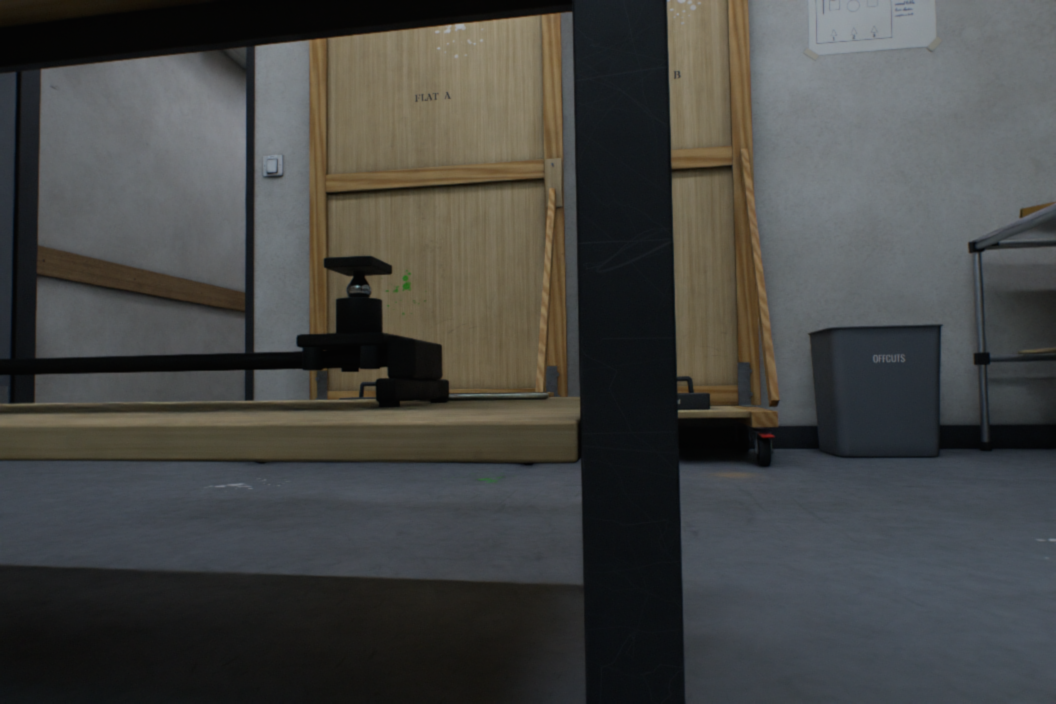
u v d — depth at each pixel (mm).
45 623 702
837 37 2462
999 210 2347
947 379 2351
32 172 3164
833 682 537
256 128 2843
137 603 764
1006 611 694
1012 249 2335
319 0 919
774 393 1935
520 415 340
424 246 2626
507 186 2581
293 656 606
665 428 280
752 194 2286
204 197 4573
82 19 982
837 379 2112
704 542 1015
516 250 2564
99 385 3652
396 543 1039
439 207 2623
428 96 2651
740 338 2392
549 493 1497
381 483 1695
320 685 545
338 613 720
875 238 2411
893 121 2418
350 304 583
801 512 1235
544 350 2125
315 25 919
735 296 2421
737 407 2231
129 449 321
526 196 2567
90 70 3642
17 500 1514
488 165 2577
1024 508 1241
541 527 1140
